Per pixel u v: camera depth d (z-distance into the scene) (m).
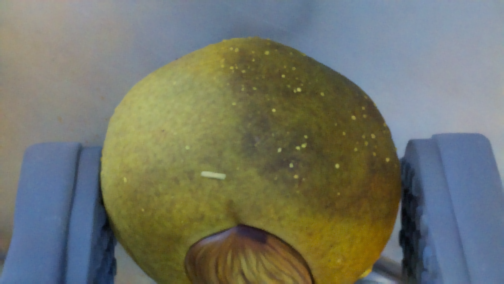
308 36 0.254
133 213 0.172
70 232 0.172
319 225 0.172
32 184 0.180
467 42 0.233
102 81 0.302
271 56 0.178
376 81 0.253
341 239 0.175
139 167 0.172
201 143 0.169
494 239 0.170
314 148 0.170
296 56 0.181
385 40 0.244
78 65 0.302
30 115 0.329
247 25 0.261
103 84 0.303
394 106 0.255
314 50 0.256
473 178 0.180
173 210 0.169
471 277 0.163
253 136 0.169
